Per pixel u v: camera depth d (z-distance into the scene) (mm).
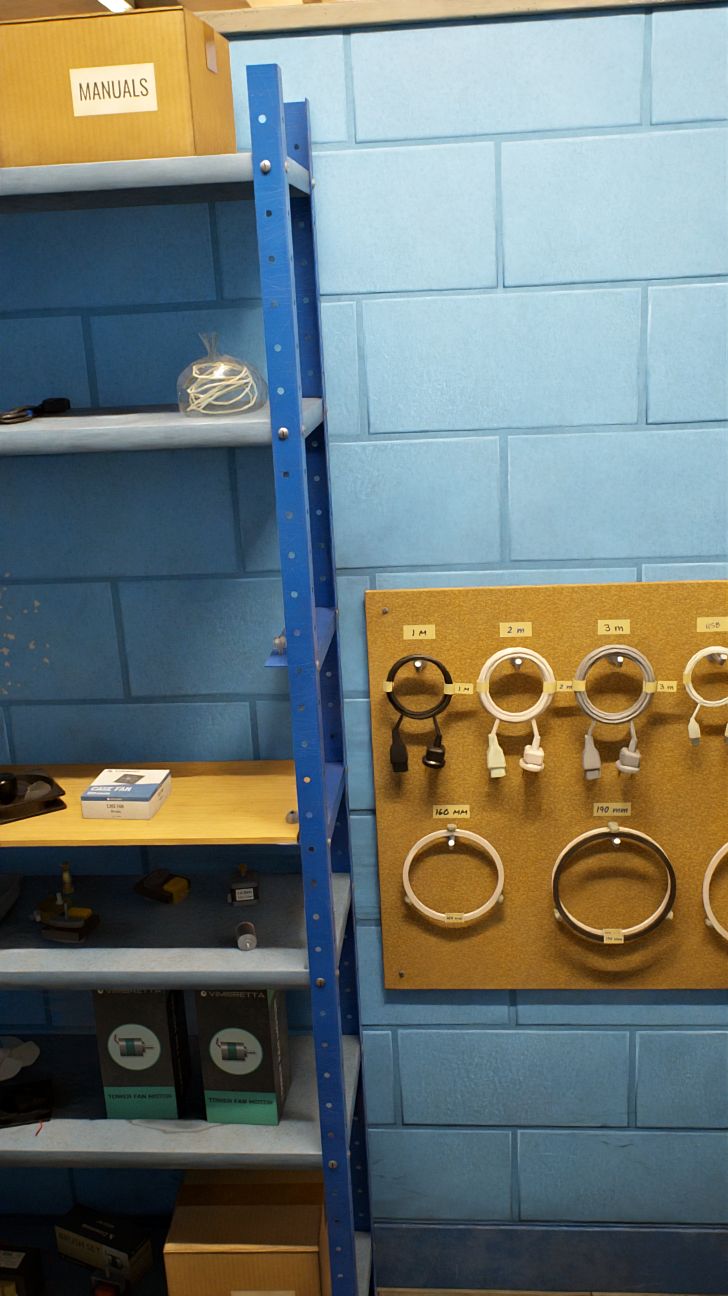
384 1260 2211
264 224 1414
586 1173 2133
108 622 1909
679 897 1952
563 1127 2111
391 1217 2192
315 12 1625
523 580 1839
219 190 1688
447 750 1910
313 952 1684
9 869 2048
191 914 1865
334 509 1829
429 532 1829
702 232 1679
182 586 1882
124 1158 1811
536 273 1710
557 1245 2173
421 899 1988
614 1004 2034
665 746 1881
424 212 1699
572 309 1722
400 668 1877
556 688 1867
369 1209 2122
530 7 1604
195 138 1429
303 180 1586
